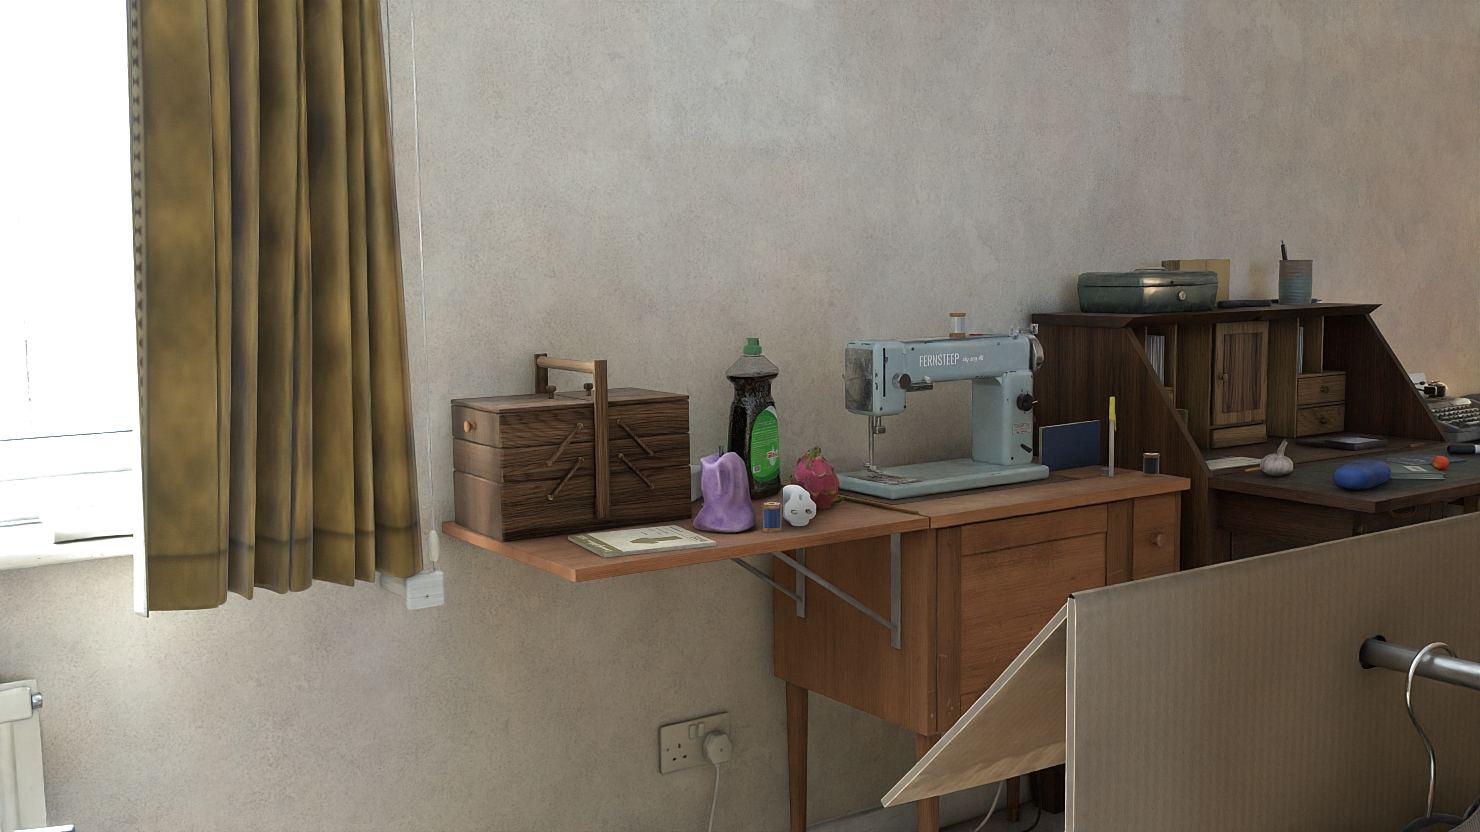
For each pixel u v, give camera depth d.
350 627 2.246
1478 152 3.900
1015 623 2.421
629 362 2.484
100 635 2.042
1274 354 3.219
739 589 2.655
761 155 2.600
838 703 2.811
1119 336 2.808
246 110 1.911
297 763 2.217
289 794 2.215
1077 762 0.755
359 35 1.979
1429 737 0.944
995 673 2.404
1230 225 3.347
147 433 1.901
